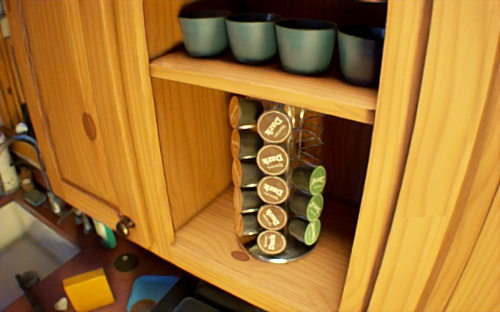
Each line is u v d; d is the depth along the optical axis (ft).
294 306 1.919
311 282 2.059
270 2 2.303
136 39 1.671
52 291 3.940
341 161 2.553
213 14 1.943
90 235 4.801
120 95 1.861
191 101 2.238
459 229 1.174
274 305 2.004
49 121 2.406
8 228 5.635
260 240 2.124
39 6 1.887
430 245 1.241
